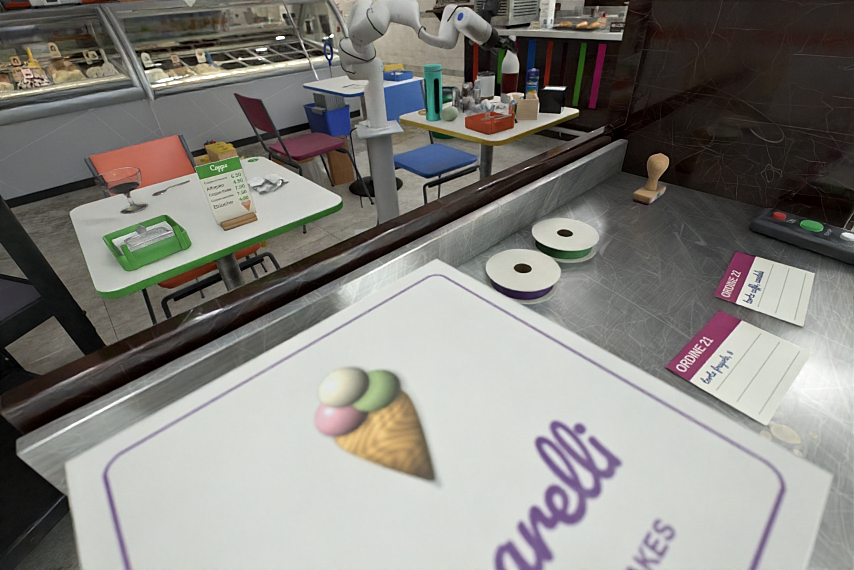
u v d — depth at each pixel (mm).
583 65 3063
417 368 236
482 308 278
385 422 208
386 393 223
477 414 209
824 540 254
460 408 212
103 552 162
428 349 249
